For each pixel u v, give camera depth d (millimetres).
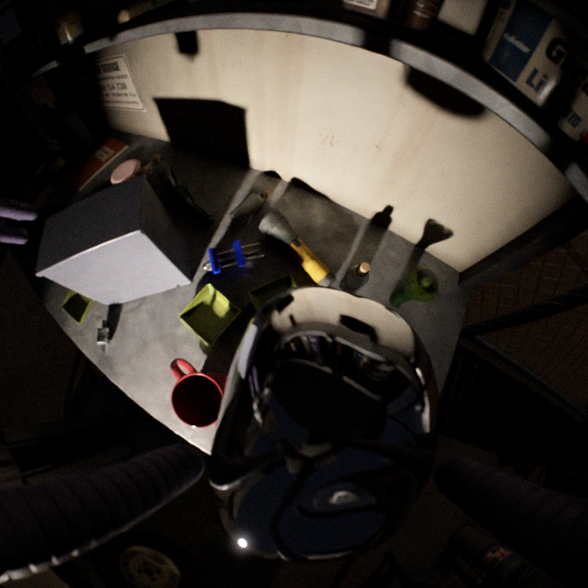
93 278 302
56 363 1091
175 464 57
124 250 274
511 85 67
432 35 88
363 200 473
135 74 345
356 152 373
